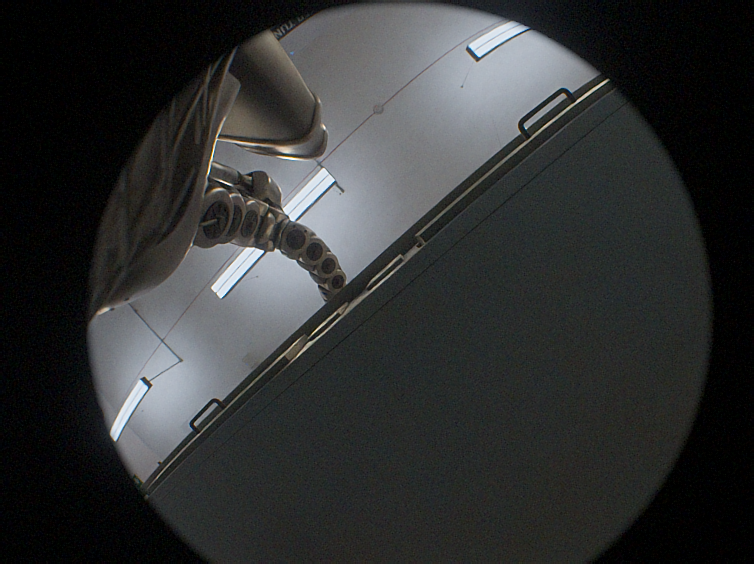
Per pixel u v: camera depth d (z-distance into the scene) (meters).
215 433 0.514
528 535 0.608
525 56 2.300
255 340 3.086
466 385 0.486
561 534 0.614
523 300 0.445
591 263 0.429
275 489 0.554
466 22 2.205
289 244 0.682
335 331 0.457
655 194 0.396
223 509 0.577
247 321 3.023
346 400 0.493
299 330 0.634
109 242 0.129
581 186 0.396
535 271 0.432
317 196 2.058
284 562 0.634
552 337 0.463
